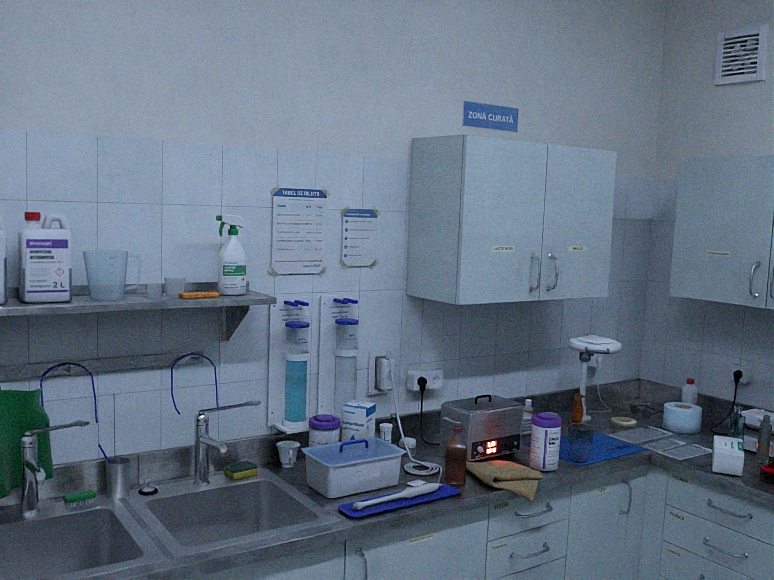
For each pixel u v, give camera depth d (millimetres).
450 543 2488
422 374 3032
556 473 2728
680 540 2924
